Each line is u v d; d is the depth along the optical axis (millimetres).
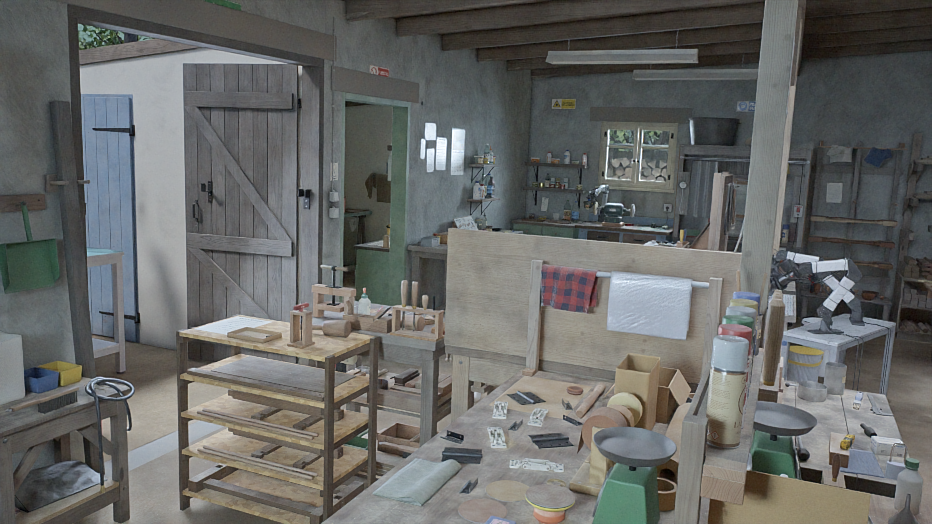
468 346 3242
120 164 5984
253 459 3307
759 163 2014
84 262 3396
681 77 7497
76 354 3397
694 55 5852
